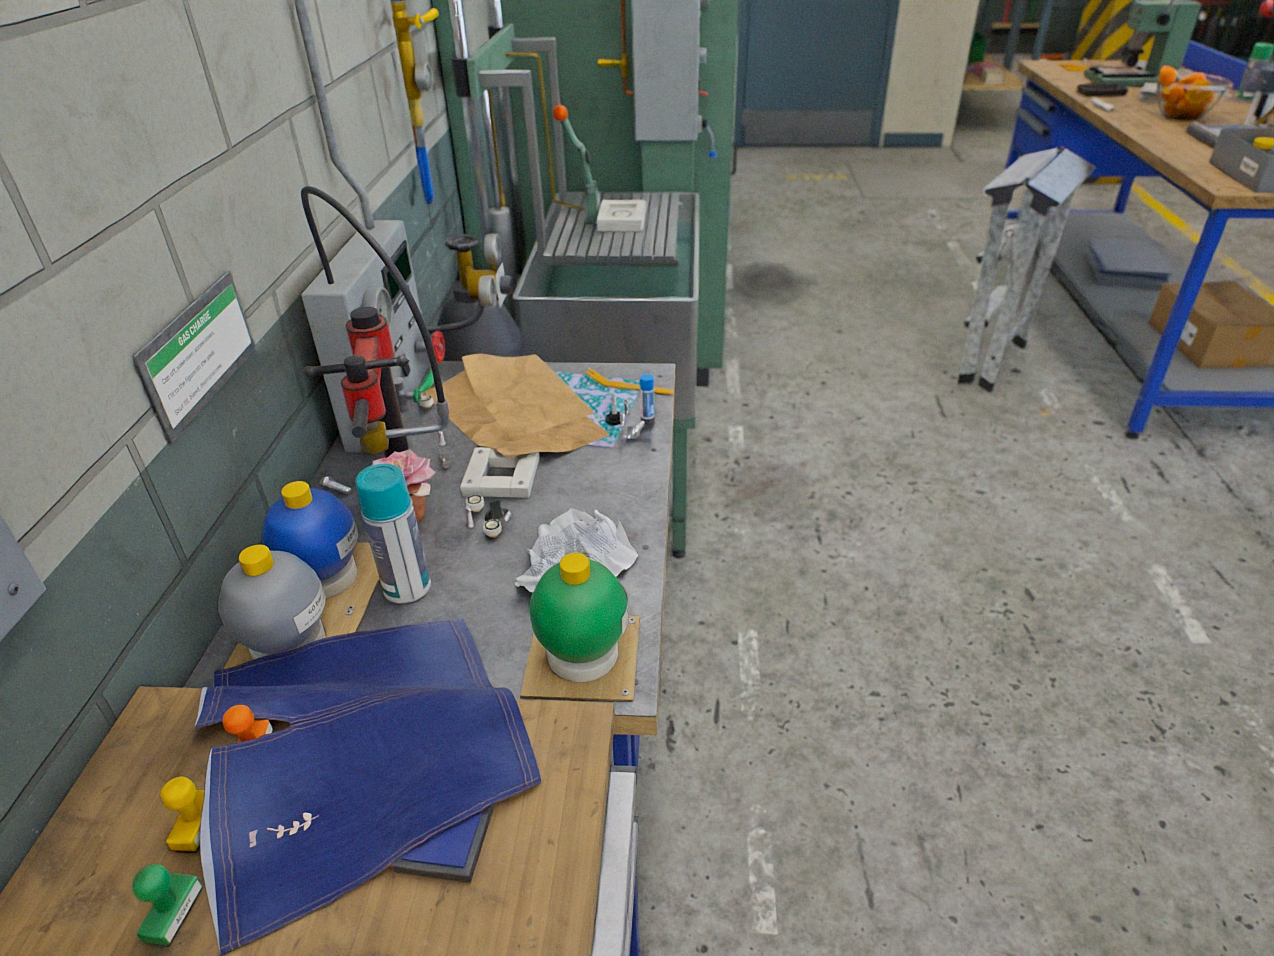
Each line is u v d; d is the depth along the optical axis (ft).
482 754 2.903
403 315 5.108
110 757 2.960
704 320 10.268
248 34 3.916
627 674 3.492
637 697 3.413
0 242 2.540
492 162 7.292
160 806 2.804
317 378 4.706
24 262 2.633
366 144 5.340
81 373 2.888
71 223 2.828
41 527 2.723
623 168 9.236
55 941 2.460
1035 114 12.727
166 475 3.367
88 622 2.944
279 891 2.559
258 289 4.050
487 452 4.697
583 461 4.731
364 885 2.578
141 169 3.179
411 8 6.125
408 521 3.641
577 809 2.770
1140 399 9.561
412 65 5.479
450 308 5.931
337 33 4.880
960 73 18.321
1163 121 10.149
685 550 8.367
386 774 2.874
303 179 4.492
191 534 3.543
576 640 3.249
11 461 2.597
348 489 4.501
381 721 3.044
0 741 2.576
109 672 3.056
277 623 3.331
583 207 7.722
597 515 4.152
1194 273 8.609
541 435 4.931
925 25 17.811
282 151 4.259
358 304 4.419
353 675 3.510
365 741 2.983
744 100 18.889
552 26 8.440
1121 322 10.920
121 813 2.786
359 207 5.248
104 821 2.764
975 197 16.530
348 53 5.038
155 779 2.887
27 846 2.690
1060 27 26.903
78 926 2.494
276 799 2.808
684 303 6.624
